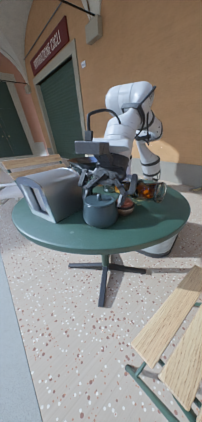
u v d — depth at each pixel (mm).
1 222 1505
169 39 1683
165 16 1620
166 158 2386
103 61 2433
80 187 397
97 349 592
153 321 360
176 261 976
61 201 361
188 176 2234
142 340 328
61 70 3464
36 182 301
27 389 504
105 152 229
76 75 3002
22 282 876
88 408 465
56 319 693
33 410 465
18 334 646
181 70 1730
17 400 484
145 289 810
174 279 858
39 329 660
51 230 349
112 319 685
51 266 976
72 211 409
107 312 713
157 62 1873
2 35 3651
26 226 369
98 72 2605
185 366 290
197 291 423
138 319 681
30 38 3633
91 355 576
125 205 378
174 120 2036
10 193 1440
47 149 6297
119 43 2113
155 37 1771
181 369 286
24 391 500
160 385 502
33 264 996
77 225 365
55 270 945
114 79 2434
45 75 3834
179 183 2399
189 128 1944
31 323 682
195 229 1283
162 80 1923
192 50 1583
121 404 470
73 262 1000
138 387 500
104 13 2079
